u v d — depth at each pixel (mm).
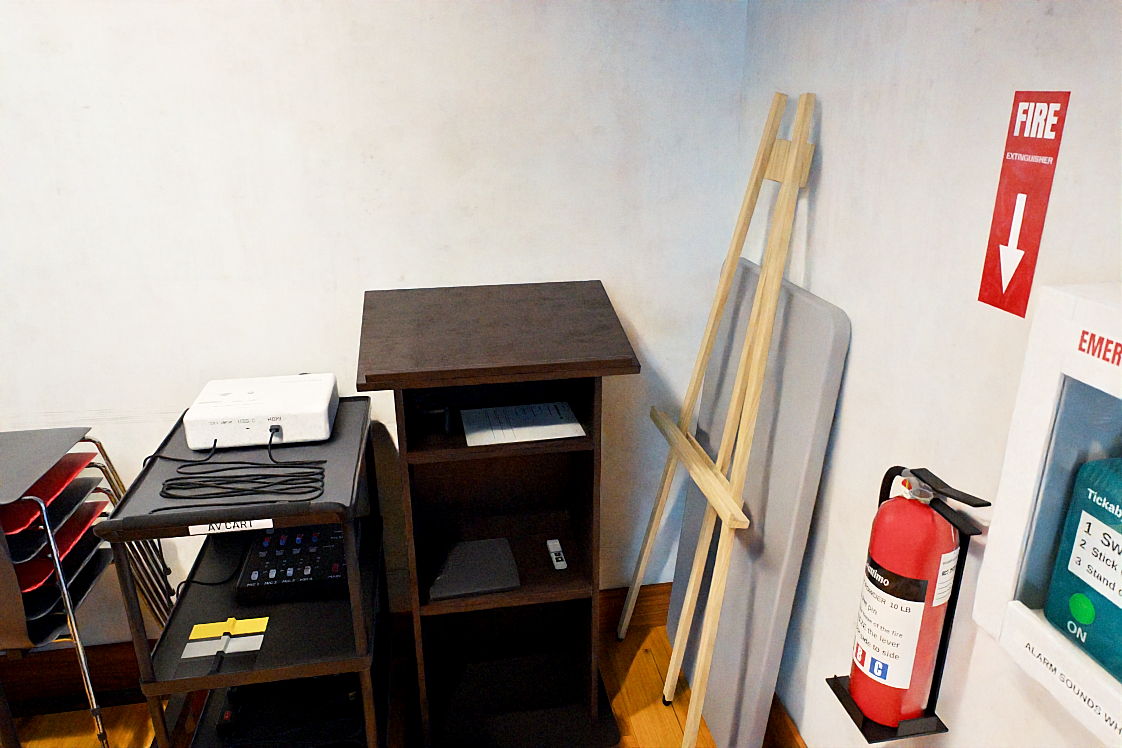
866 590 1282
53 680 2204
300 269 1958
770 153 1762
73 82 1737
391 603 2330
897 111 1350
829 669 1725
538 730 2069
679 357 2220
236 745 1857
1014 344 1112
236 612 1797
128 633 2214
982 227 1161
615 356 1672
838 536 1649
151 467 1698
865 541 1543
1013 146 1089
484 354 1699
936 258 1272
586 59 1907
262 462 1714
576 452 2043
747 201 1815
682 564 2323
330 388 1871
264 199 1888
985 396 1178
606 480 2315
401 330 1774
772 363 1774
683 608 2083
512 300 1914
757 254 1966
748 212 1821
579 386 1940
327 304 1999
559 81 1914
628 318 2154
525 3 1842
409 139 1899
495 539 2146
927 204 1286
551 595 1932
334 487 1606
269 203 1893
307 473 1660
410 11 1805
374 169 1909
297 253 1944
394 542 2263
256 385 1880
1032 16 1041
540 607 2284
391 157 1906
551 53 1889
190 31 1743
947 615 1292
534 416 1951
